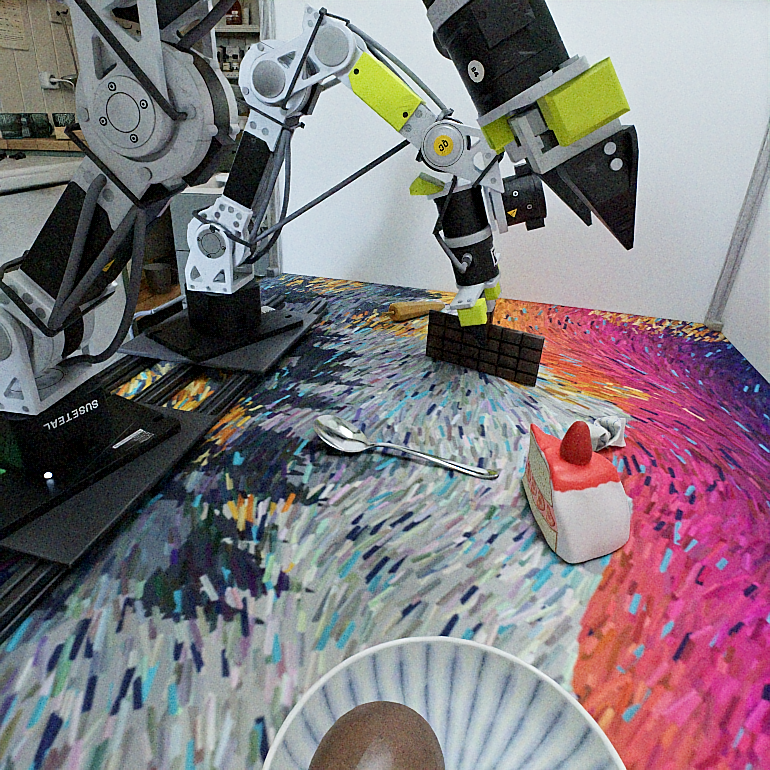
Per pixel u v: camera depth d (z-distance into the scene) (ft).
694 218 2.810
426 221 3.157
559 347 2.594
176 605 1.142
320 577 1.238
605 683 1.024
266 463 1.628
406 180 3.075
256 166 1.904
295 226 3.359
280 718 0.936
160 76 0.862
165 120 0.893
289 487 1.531
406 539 1.366
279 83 1.735
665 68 2.532
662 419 1.997
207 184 5.054
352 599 1.186
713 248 2.854
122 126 0.897
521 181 1.829
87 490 1.338
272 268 3.399
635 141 0.740
